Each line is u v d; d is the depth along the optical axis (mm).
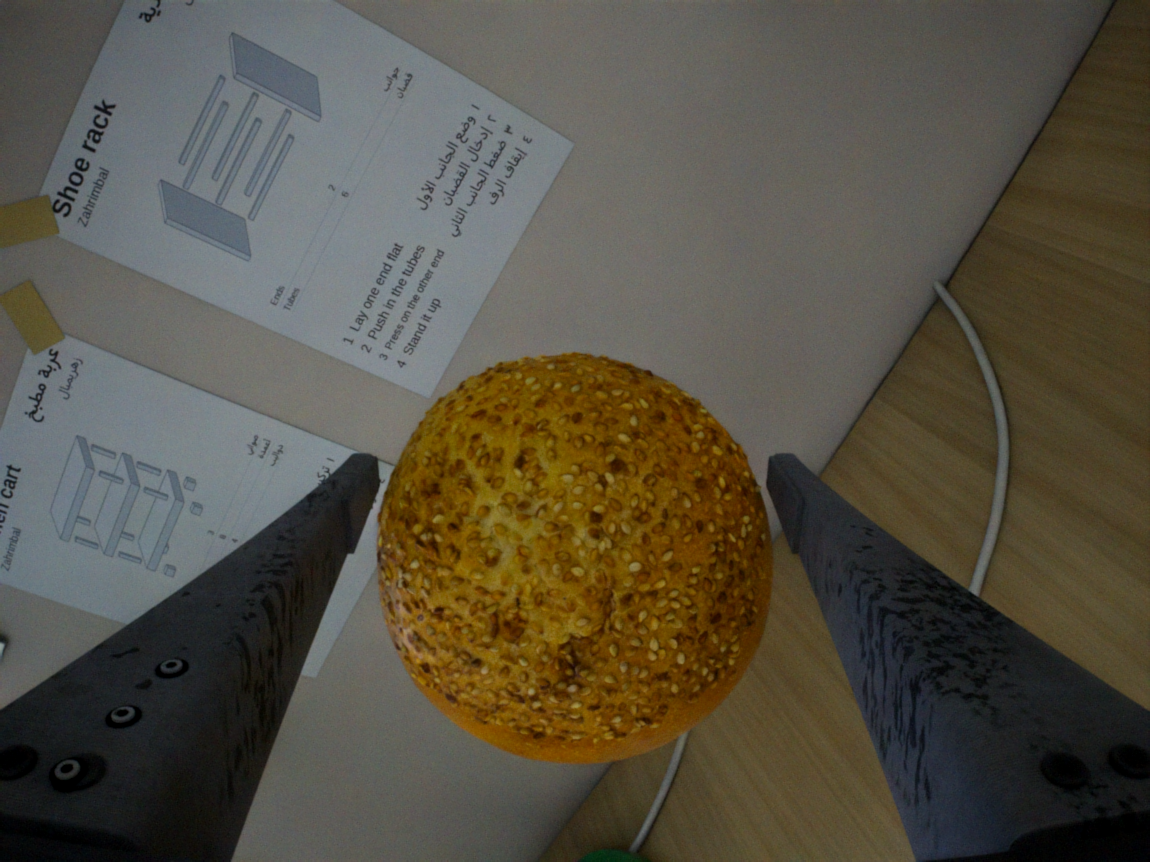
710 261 450
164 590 428
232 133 346
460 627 132
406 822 563
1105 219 422
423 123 372
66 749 69
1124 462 370
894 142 454
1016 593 395
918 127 455
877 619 98
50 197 330
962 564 427
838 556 114
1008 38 448
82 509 394
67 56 309
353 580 464
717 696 142
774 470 148
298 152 359
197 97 335
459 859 599
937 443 470
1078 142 452
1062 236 443
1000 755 71
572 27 374
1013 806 65
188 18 319
